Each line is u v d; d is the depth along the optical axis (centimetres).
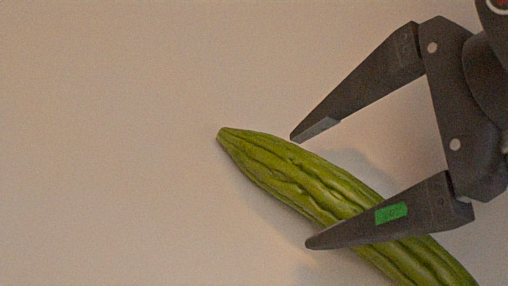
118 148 61.6
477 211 59.5
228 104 63.0
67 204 59.9
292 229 59.1
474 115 47.3
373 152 61.4
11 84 63.8
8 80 64.0
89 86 63.7
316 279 57.6
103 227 59.2
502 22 41.4
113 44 65.2
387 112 62.7
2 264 58.2
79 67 64.4
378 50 54.8
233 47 65.0
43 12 66.4
